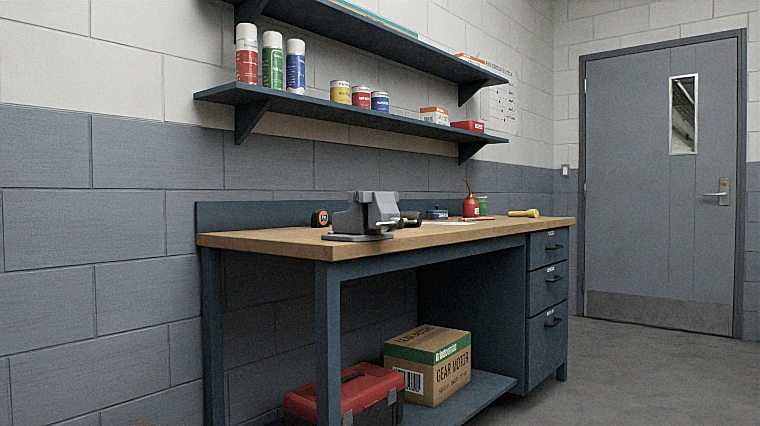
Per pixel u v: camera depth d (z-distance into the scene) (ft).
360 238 3.842
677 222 11.127
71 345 4.007
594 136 12.274
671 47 11.083
